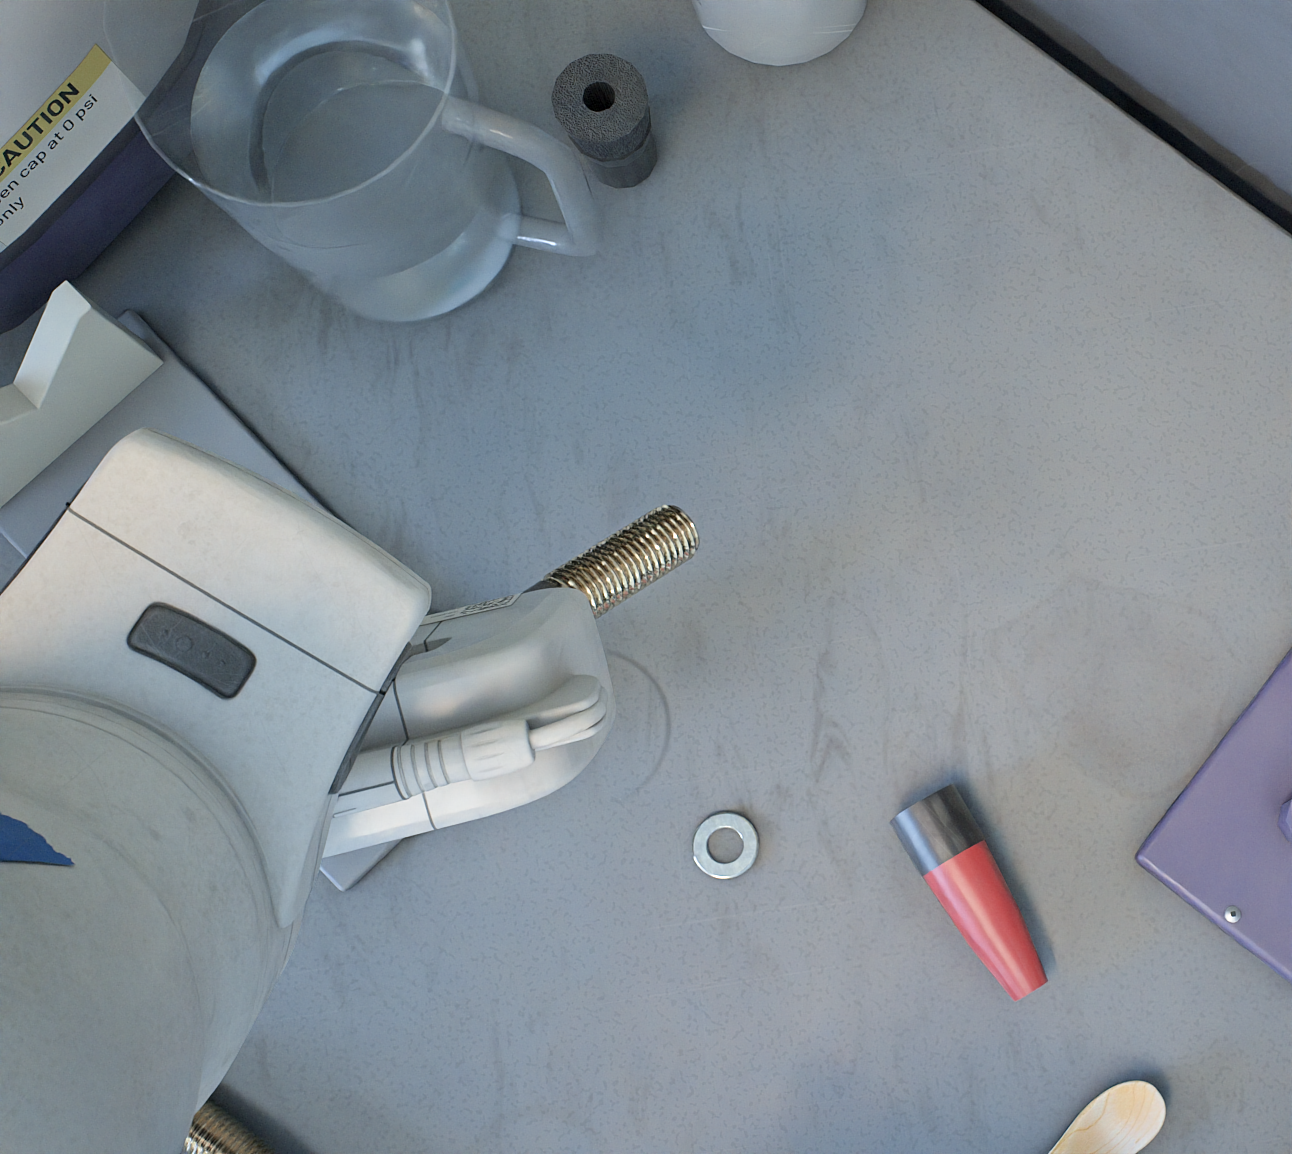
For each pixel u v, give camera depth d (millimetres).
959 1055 745
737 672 770
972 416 792
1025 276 804
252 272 795
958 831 736
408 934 748
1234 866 749
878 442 789
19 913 287
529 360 792
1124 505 787
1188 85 798
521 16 819
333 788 389
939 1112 741
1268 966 751
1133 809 764
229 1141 714
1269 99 762
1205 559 784
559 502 781
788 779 763
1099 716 771
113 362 752
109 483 377
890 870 757
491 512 779
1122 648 776
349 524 777
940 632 775
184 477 381
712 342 795
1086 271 805
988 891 733
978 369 796
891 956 751
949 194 810
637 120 752
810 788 762
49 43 669
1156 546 784
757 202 807
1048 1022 748
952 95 818
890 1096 741
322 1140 733
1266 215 851
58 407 746
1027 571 781
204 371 787
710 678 769
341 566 387
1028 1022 748
